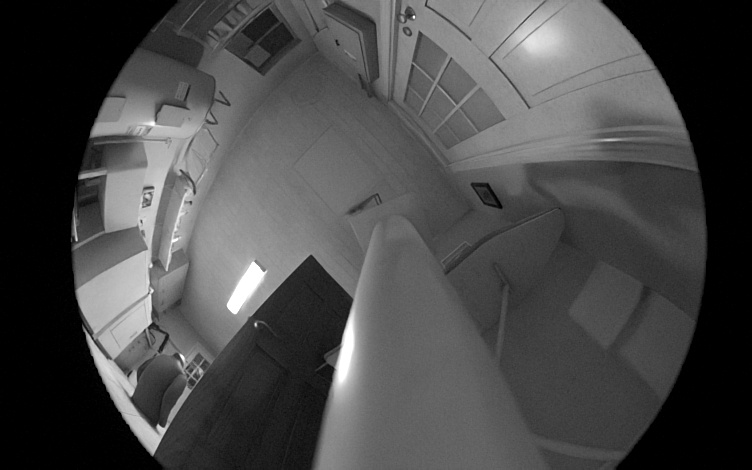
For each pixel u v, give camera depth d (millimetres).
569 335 438
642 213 198
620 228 316
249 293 2289
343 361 125
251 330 772
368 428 62
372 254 319
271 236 2056
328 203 1962
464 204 1989
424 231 630
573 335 424
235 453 245
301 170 1852
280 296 1123
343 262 2157
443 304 156
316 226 2035
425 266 234
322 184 1904
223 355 543
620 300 318
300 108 1650
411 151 1829
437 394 73
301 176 1874
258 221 1999
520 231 588
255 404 506
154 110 286
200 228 1992
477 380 81
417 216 616
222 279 2230
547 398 338
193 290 2313
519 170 744
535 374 443
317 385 873
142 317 700
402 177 1905
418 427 57
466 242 1535
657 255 163
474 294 653
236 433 326
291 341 970
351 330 157
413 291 171
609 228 372
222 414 344
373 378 91
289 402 652
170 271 1553
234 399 442
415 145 1811
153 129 367
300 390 760
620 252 348
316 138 1751
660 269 152
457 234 1777
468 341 116
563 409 263
